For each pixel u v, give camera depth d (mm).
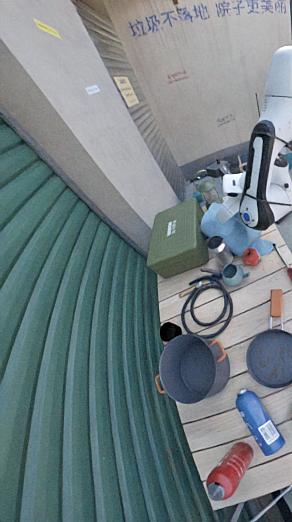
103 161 512
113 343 457
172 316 562
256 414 344
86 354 328
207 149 1841
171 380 383
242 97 1559
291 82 258
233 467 225
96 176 497
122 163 664
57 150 337
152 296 867
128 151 739
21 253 224
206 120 1581
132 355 520
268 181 364
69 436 167
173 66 1024
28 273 230
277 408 396
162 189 1157
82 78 362
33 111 219
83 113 387
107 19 641
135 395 425
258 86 1529
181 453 430
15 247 207
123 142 693
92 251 515
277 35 1153
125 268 711
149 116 1536
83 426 207
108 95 554
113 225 675
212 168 500
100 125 496
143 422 383
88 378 298
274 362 472
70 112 322
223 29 953
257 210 388
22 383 137
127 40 681
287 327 536
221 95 1448
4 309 154
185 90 1245
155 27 714
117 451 243
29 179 260
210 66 1176
